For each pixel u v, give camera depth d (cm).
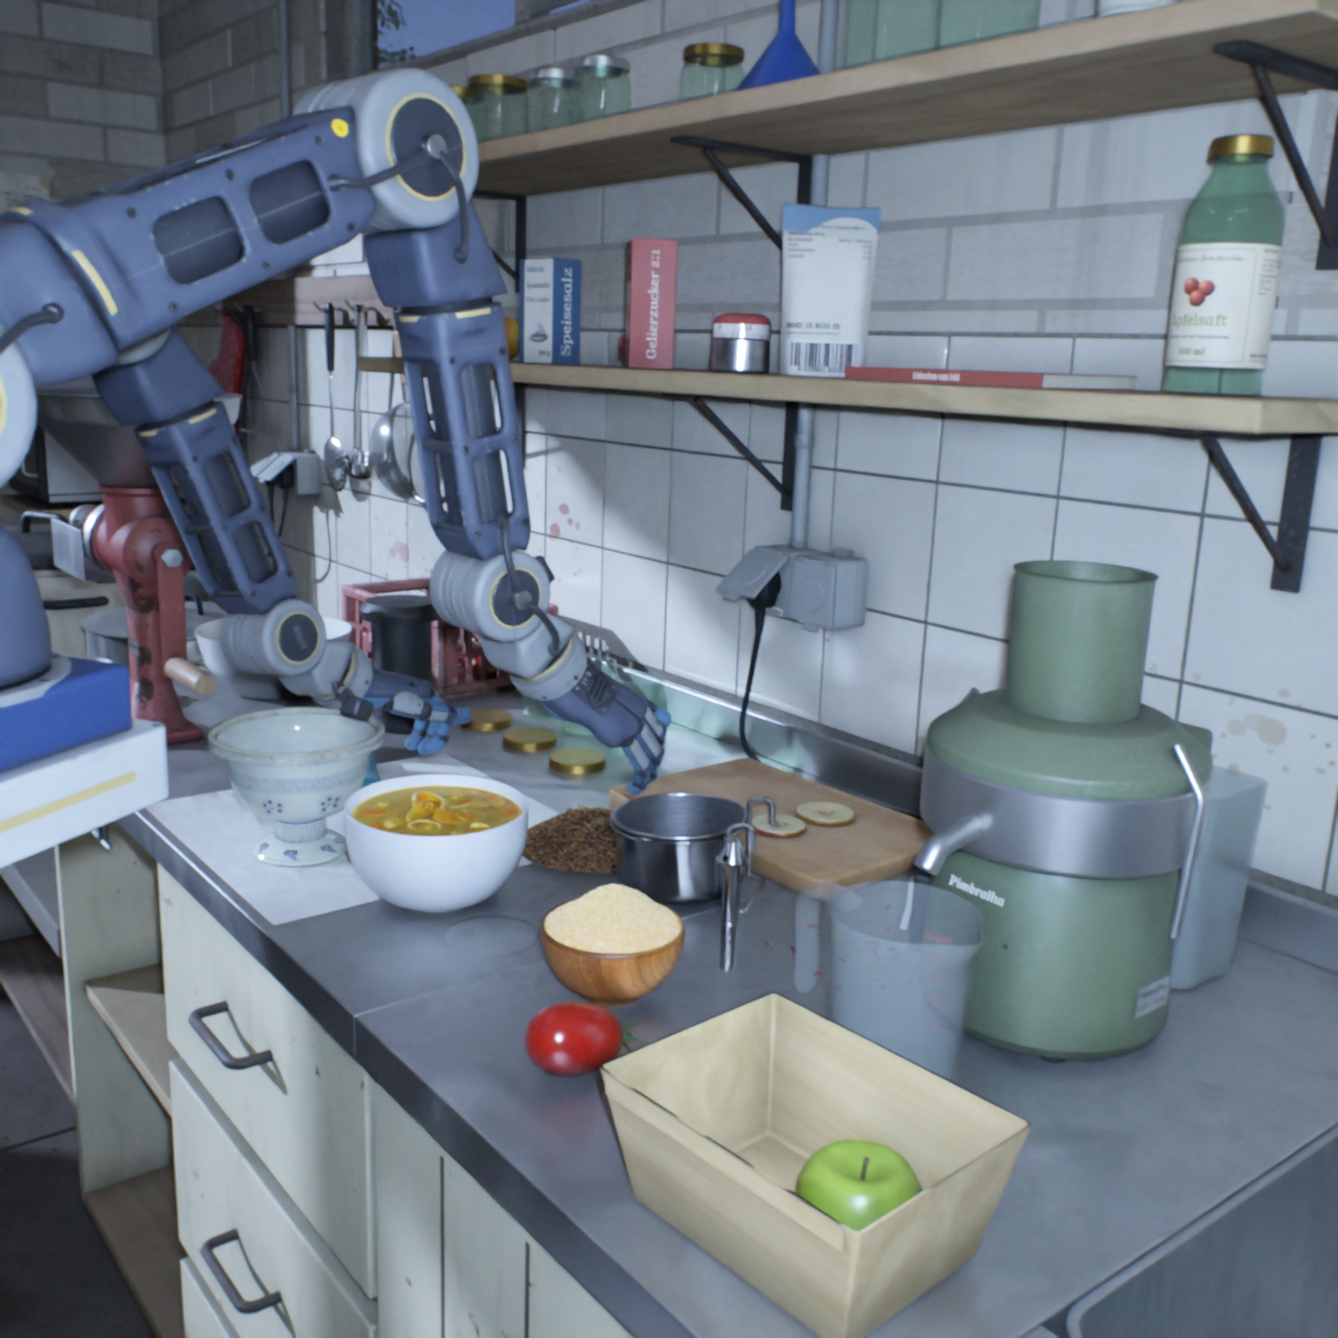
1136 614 89.2
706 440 168.4
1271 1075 91.9
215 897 118.0
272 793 118.6
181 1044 139.1
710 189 164.0
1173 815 87.4
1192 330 98.3
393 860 108.9
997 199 130.4
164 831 130.2
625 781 150.4
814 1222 62.3
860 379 120.1
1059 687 90.2
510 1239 84.6
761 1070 82.6
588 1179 77.7
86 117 303.6
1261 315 97.0
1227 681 116.1
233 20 274.5
